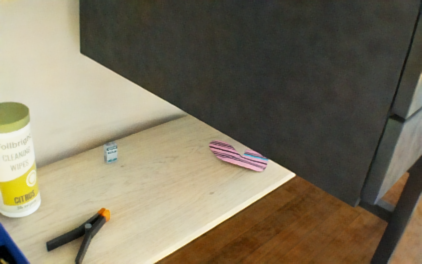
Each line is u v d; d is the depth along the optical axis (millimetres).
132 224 728
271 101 472
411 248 1009
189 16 526
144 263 655
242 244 976
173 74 583
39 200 735
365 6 358
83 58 857
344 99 404
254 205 1112
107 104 960
